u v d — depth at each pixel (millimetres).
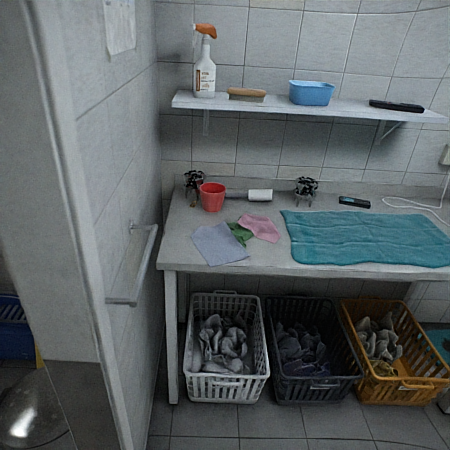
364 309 1895
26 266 564
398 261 1120
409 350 1893
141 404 1257
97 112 628
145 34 1034
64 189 494
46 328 648
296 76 1314
